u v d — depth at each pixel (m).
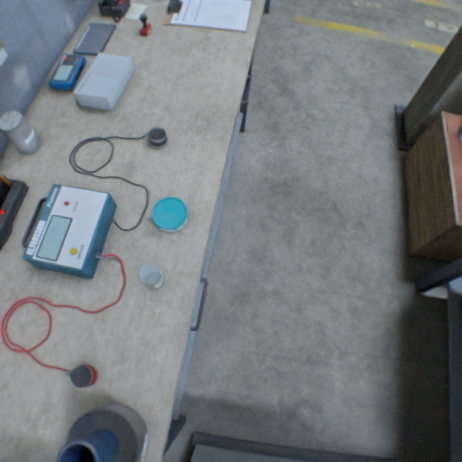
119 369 0.755
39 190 0.922
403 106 2.292
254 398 1.512
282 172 1.998
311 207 1.918
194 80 1.118
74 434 0.609
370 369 1.589
